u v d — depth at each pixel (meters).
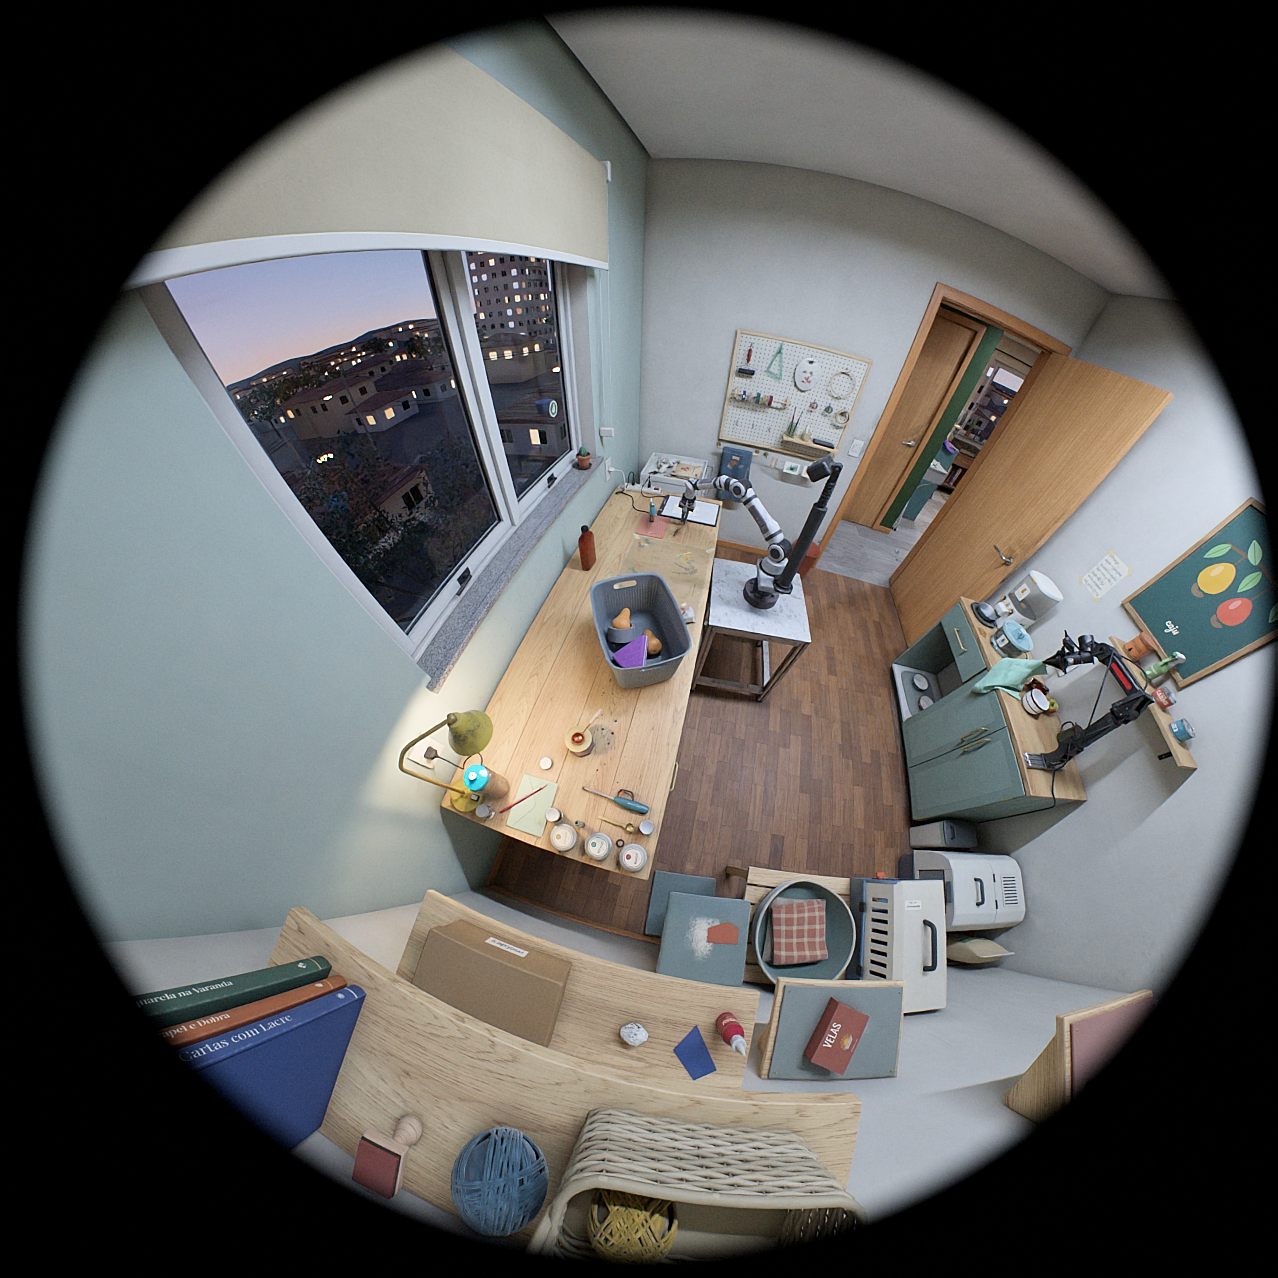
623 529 1.613
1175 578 0.507
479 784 0.715
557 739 0.969
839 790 1.555
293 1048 0.100
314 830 0.425
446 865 0.885
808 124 0.442
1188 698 0.438
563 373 1.115
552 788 0.875
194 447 0.187
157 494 0.164
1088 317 0.651
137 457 0.134
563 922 1.077
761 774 1.618
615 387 1.445
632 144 0.669
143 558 0.164
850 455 1.818
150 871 0.156
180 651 0.217
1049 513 1.022
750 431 1.885
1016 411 1.171
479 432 0.791
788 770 1.630
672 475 1.907
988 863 0.952
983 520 1.491
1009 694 1.036
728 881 1.301
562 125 0.396
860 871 1.293
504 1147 0.104
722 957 0.721
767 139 0.566
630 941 1.057
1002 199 0.426
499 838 1.283
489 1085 0.153
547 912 1.141
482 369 0.705
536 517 1.160
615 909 1.218
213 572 0.246
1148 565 0.614
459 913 0.459
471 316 0.589
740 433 1.915
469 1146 0.101
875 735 1.745
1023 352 2.343
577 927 1.066
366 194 0.186
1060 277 0.607
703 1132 0.131
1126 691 0.565
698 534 1.612
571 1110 0.147
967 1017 0.459
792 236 0.977
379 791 0.598
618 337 1.277
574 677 1.103
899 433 2.292
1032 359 2.341
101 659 0.132
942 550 1.881
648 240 1.132
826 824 1.449
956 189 0.496
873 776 1.593
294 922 0.206
